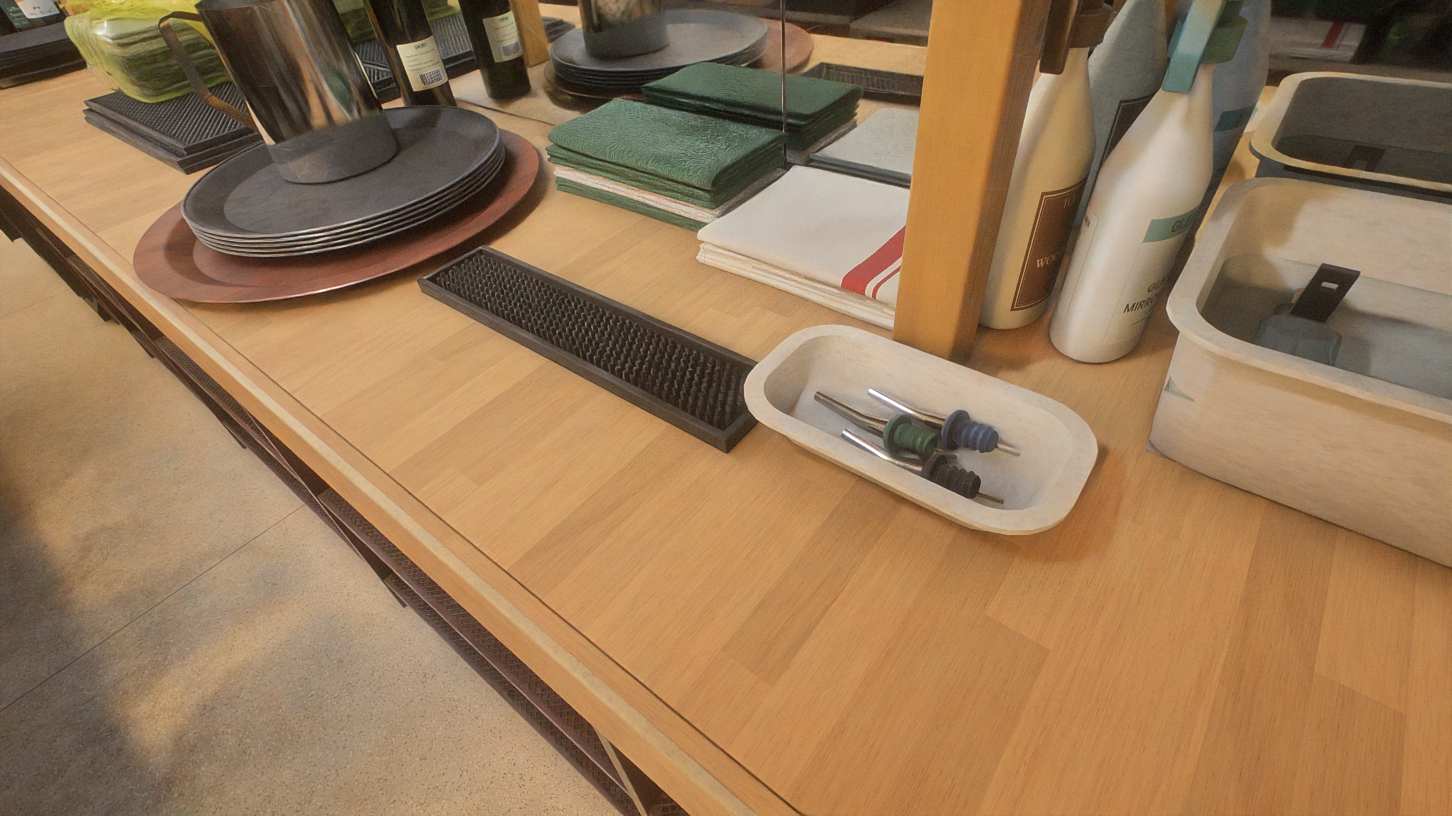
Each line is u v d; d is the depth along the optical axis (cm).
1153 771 28.9
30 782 126.7
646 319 55.0
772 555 38.7
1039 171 43.1
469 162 79.0
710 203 64.2
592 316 56.1
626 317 56.7
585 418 48.7
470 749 124.4
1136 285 43.4
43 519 177.6
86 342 241.6
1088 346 47.2
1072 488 35.5
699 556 39.0
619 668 34.4
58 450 198.2
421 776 121.6
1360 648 32.0
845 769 30.0
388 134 81.1
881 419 43.3
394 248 70.1
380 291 64.6
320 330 60.3
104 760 128.7
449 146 83.4
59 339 244.7
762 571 37.9
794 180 67.7
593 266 64.7
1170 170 38.8
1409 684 30.7
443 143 84.3
